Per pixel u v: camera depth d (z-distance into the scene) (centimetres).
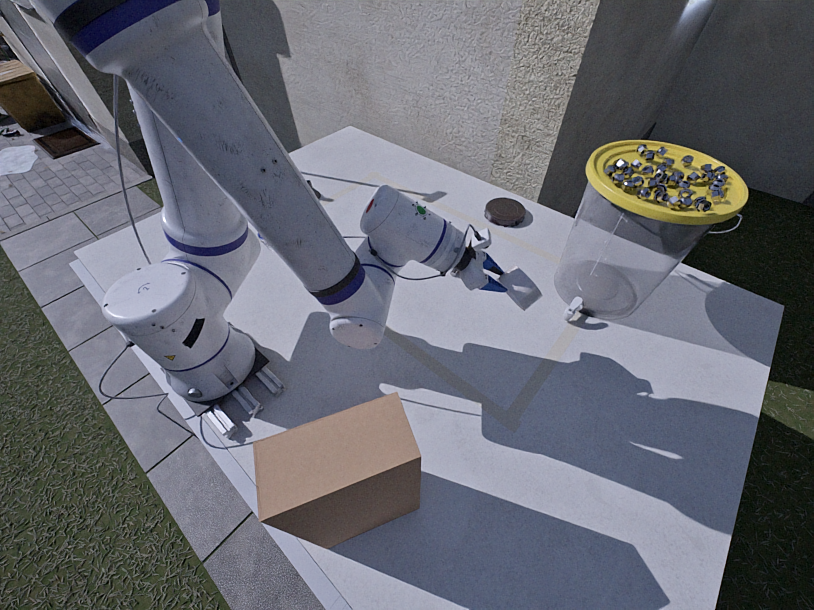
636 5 121.8
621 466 73.8
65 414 172.1
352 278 55.4
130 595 127.7
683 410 81.6
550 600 60.0
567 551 64.4
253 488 71.8
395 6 136.7
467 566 63.1
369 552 64.5
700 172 78.0
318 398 84.1
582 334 95.6
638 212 70.3
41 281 230.5
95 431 166.7
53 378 184.3
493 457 75.1
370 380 87.1
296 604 125.4
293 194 44.7
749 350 92.0
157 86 33.6
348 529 58.3
